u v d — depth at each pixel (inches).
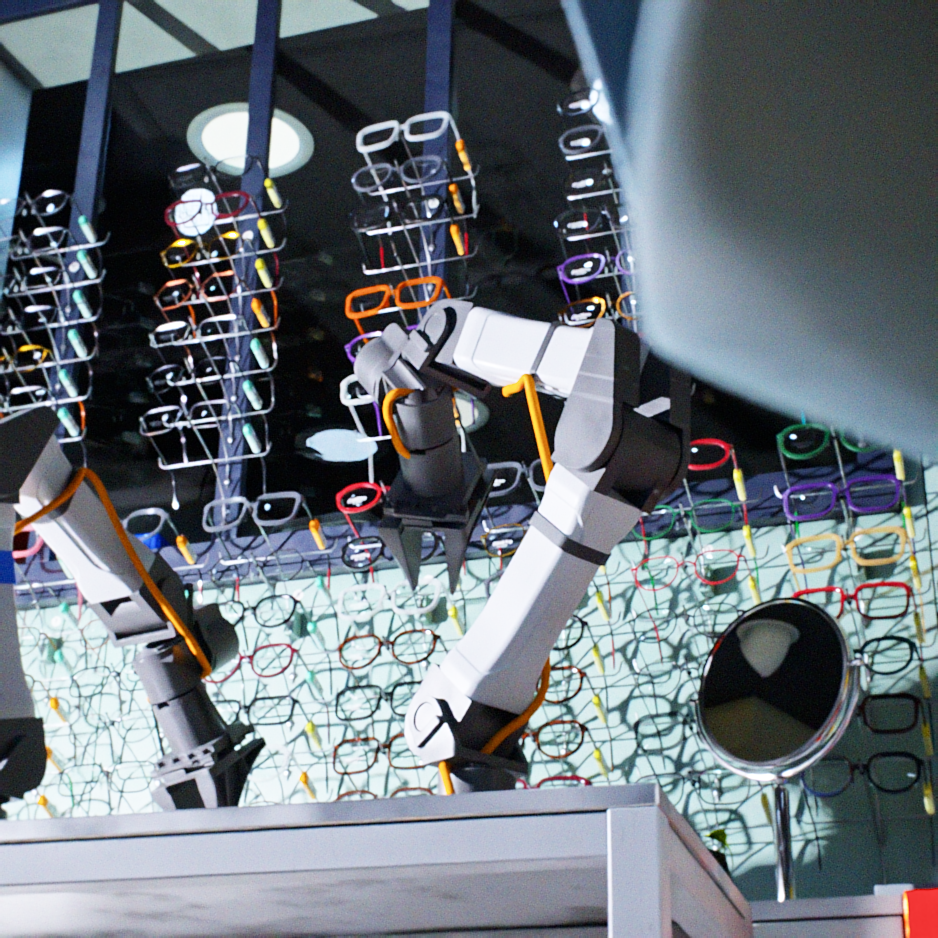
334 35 127.61
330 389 176.46
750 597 86.22
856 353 8.17
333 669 92.04
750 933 59.67
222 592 92.00
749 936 59.39
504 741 57.55
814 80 6.27
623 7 12.64
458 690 56.67
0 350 170.68
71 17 120.63
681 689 85.47
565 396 59.72
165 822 50.26
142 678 71.07
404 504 66.08
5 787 60.82
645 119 6.85
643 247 7.84
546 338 59.27
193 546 96.77
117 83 132.89
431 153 102.40
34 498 66.75
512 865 47.39
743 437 184.58
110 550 68.88
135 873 49.96
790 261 7.46
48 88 133.59
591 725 86.21
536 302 160.74
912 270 7.27
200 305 162.32
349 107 135.21
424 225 100.47
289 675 92.56
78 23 121.18
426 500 65.75
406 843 48.06
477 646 57.03
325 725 90.89
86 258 103.35
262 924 61.84
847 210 6.96
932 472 85.77
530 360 59.62
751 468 191.27
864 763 79.33
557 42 127.85
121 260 155.59
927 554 84.20
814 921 62.64
